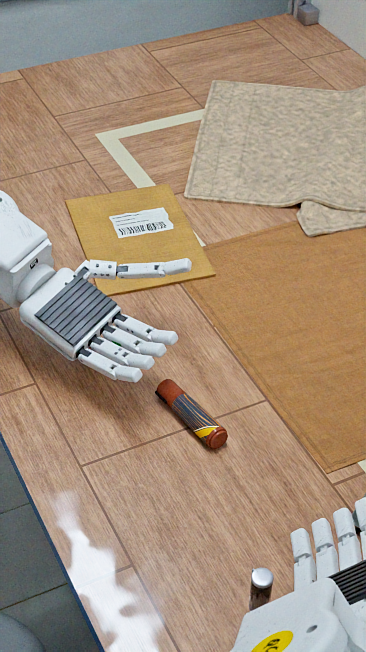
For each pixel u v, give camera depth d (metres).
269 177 1.431
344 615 0.621
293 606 0.613
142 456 1.051
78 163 1.457
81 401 1.108
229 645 0.891
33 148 1.485
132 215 1.358
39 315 1.087
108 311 1.104
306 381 1.134
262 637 0.595
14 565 1.905
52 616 1.826
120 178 1.430
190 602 0.923
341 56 1.713
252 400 1.113
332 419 1.092
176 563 0.954
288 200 1.382
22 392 1.116
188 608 0.918
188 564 0.953
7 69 2.178
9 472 2.072
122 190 1.408
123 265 1.142
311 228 1.337
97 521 0.988
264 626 0.609
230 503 1.007
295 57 1.708
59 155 1.472
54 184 1.417
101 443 1.063
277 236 1.334
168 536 0.976
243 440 1.069
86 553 0.960
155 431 1.077
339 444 1.066
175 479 1.029
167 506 1.003
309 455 1.055
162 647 0.889
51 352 1.164
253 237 1.331
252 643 0.595
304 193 1.377
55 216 1.361
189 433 1.075
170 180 1.429
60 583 1.878
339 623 0.570
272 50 1.726
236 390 1.124
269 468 1.041
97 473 1.033
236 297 1.240
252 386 1.129
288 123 1.540
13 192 1.401
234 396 1.117
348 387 1.129
